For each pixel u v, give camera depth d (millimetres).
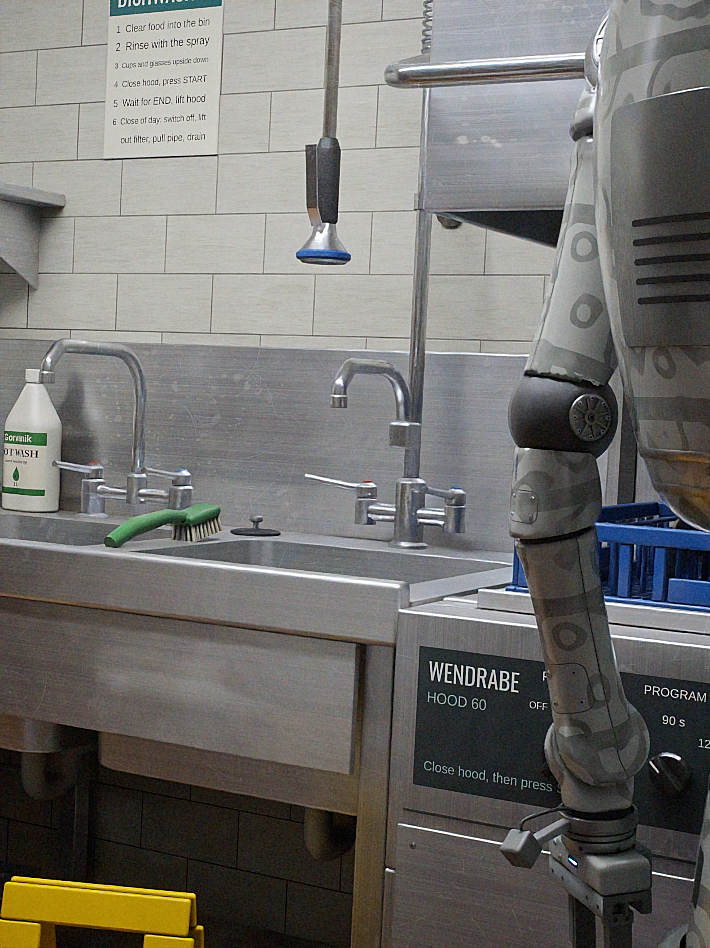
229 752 1835
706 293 1034
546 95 1611
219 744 1841
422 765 1688
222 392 2621
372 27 2507
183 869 2713
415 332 2361
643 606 1648
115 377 2727
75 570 1929
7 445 2726
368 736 1766
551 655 1339
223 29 2642
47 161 2828
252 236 2622
